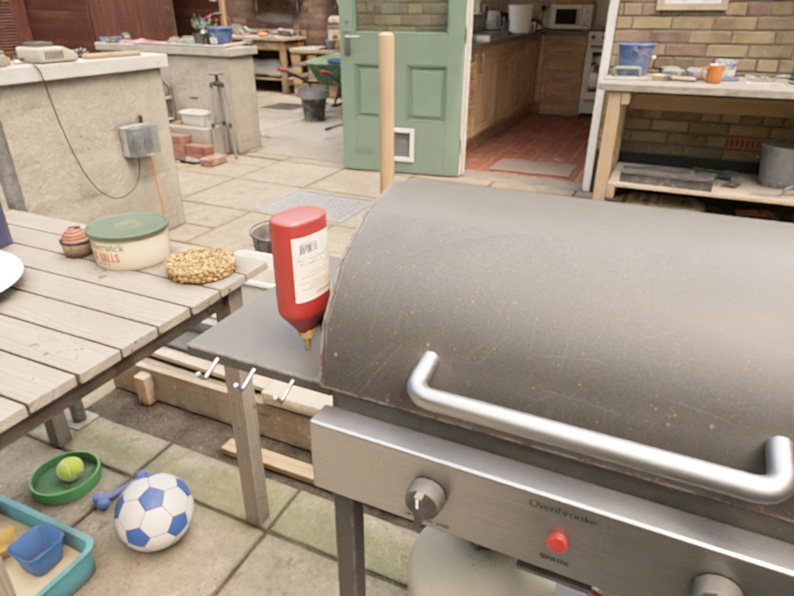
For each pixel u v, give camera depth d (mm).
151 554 1450
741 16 3468
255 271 1216
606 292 588
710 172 3756
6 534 1429
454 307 629
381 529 1516
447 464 616
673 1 3558
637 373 556
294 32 8709
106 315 1030
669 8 3580
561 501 572
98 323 1005
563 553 597
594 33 6519
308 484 1664
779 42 3442
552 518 585
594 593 829
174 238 3374
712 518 555
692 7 3532
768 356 523
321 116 6649
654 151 3941
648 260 598
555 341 587
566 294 597
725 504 544
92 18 5522
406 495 631
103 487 1649
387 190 764
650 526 544
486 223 675
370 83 4430
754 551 520
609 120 3426
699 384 537
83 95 2841
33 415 881
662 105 3755
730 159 3778
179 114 5337
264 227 2580
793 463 484
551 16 6821
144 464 1732
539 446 600
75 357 909
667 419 543
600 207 691
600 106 3963
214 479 1673
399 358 646
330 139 5818
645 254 602
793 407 509
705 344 541
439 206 717
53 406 909
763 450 516
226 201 3998
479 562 938
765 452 504
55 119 2736
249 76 5165
